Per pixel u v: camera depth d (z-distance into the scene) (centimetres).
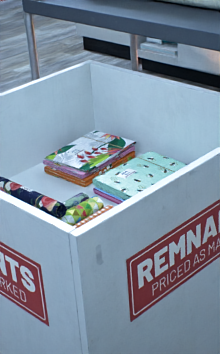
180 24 166.7
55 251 106.9
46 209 140.3
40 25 512.8
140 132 170.1
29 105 164.1
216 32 158.3
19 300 122.3
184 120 157.6
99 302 109.4
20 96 161.4
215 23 165.1
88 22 178.8
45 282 112.9
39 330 121.0
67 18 184.3
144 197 110.3
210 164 121.3
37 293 116.3
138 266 114.2
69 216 140.7
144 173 154.9
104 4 190.9
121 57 427.6
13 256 117.6
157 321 123.2
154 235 115.1
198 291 130.6
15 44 472.5
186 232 121.8
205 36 152.4
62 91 170.6
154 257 116.8
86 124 180.0
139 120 168.7
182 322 129.5
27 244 112.6
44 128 169.7
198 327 134.4
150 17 174.7
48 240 107.2
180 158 163.2
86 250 103.5
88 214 143.6
